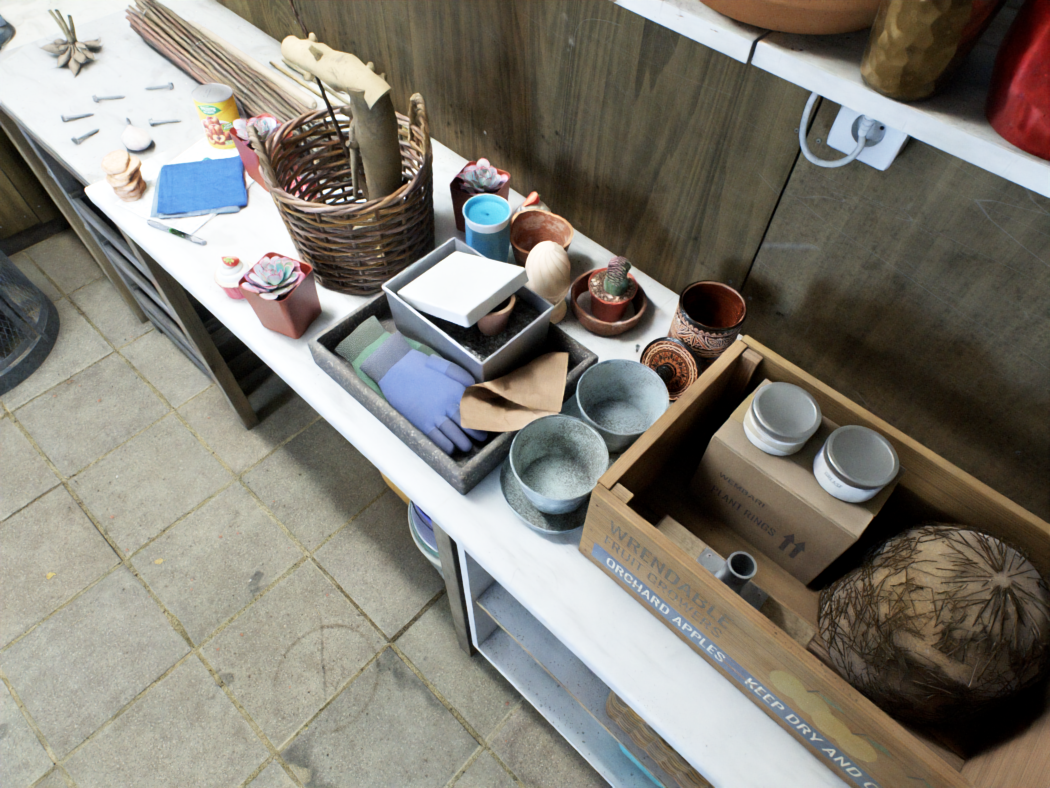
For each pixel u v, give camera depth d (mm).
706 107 942
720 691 833
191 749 1620
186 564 1874
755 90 877
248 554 1896
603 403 1062
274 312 1074
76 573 1851
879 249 892
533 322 1002
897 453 840
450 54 1248
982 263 812
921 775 646
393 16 1297
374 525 1956
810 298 1016
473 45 1191
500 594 1324
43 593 1819
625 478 811
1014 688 715
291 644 1762
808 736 770
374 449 1011
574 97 1100
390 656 1752
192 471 2037
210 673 1717
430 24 1237
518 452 944
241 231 1268
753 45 538
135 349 2290
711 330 985
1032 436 905
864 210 873
